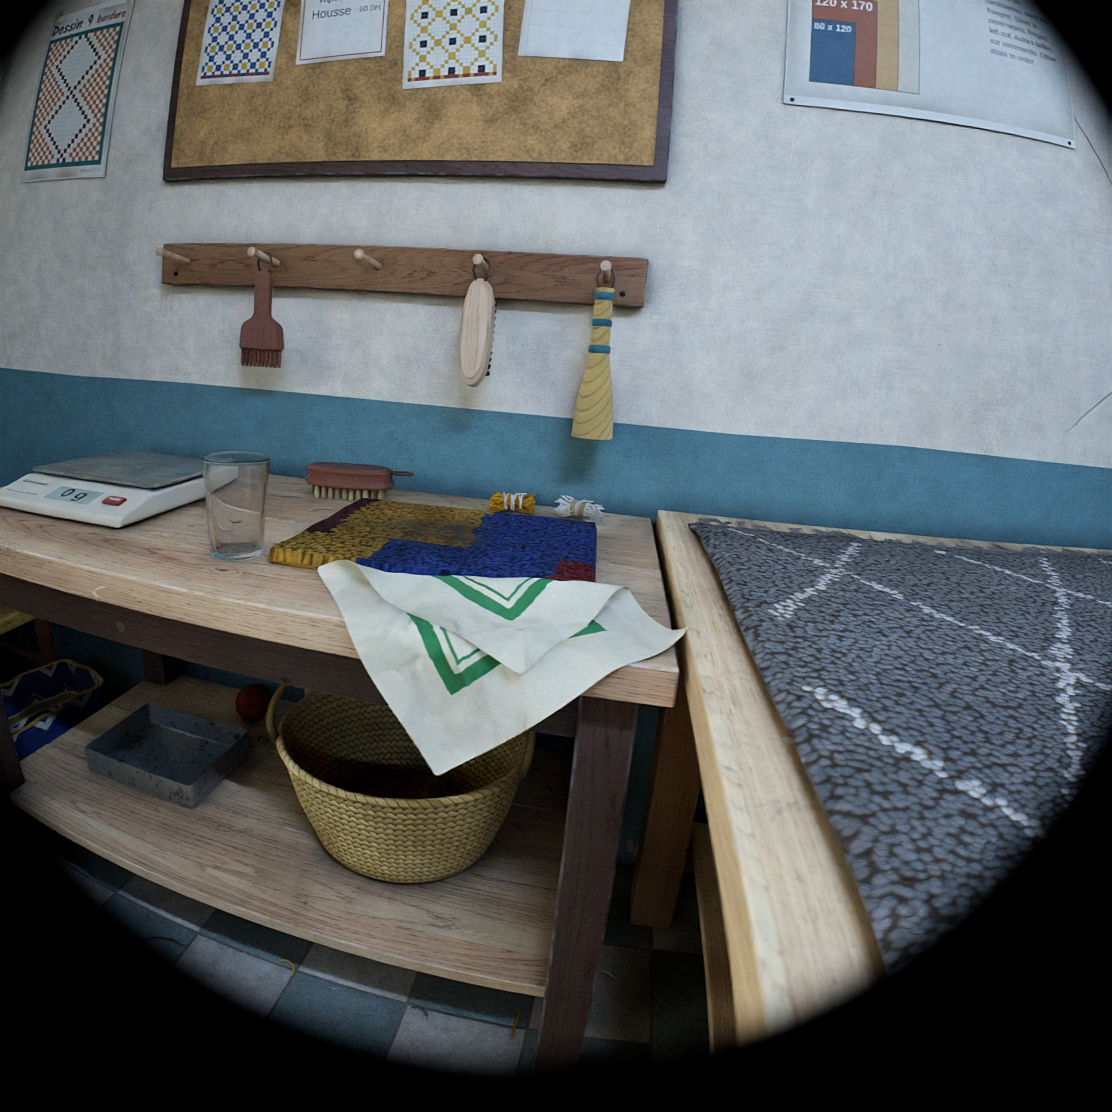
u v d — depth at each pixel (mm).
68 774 846
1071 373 910
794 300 974
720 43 946
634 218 1000
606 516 1026
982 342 931
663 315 1011
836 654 467
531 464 1074
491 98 995
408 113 1020
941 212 920
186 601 580
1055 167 875
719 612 593
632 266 986
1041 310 908
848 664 449
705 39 949
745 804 314
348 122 1038
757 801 317
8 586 685
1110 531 922
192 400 1170
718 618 578
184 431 1181
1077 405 913
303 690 1202
